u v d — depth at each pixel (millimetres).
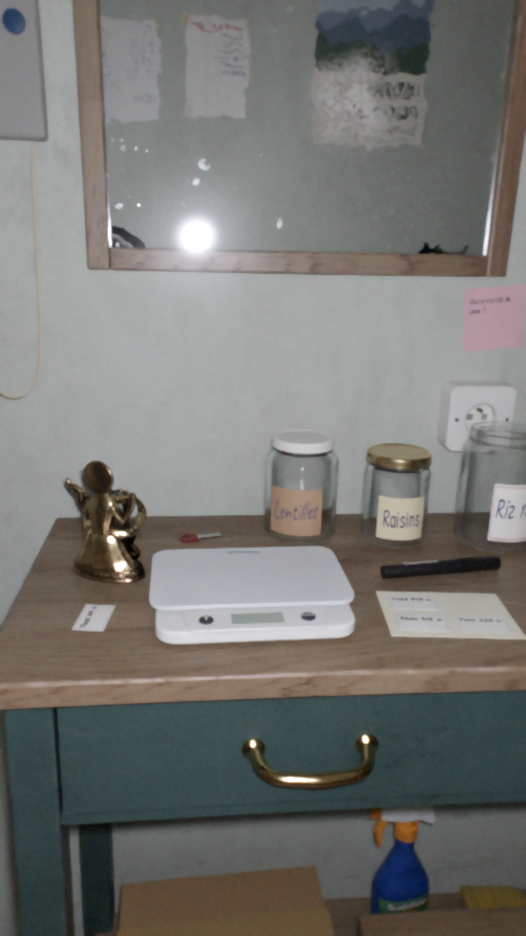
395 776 635
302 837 1093
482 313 874
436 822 1108
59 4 739
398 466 783
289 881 947
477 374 898
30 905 640
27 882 632
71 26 746
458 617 662
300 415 893
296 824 1085
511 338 887
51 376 850
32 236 802
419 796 651
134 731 597
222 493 915
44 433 870
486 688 592
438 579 741
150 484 902
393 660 593
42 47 749
